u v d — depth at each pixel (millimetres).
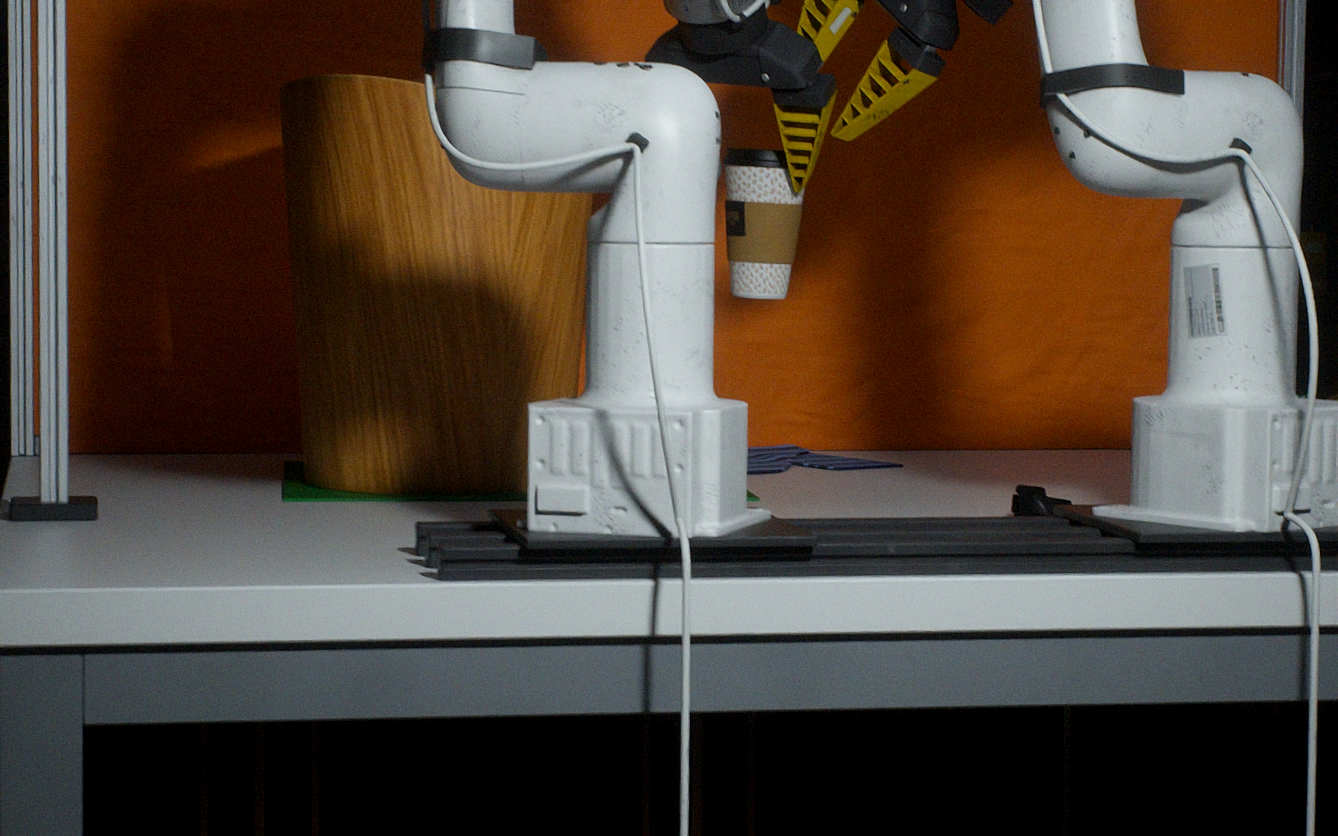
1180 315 2040
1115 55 1959
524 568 1910
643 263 1848
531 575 1911
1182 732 3648
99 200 2774
